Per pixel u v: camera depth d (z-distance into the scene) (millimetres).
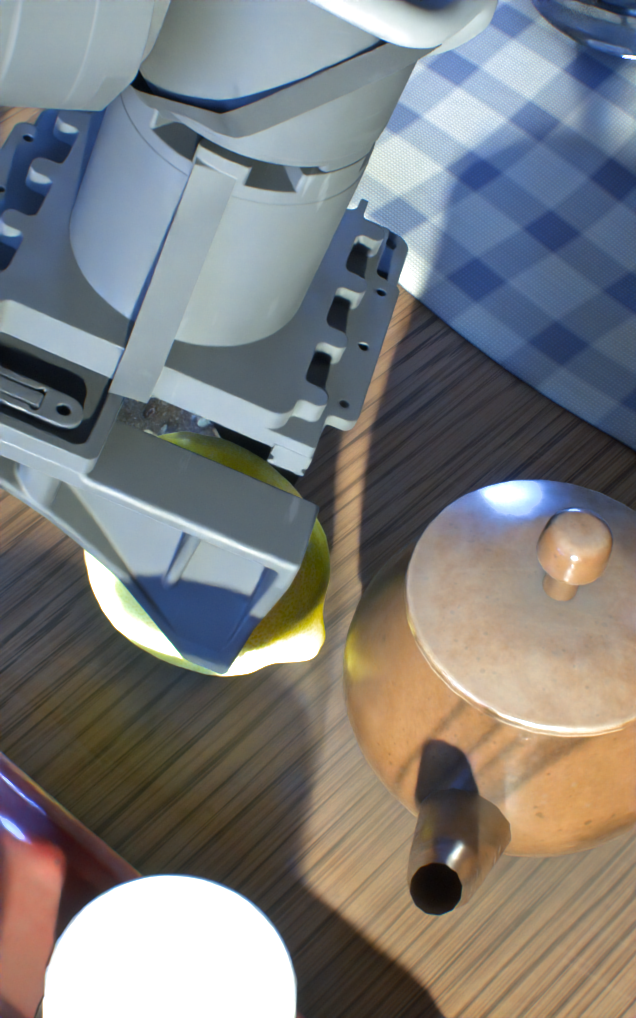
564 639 482
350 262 489
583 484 609
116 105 423
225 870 520
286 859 523
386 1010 502
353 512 593
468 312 643
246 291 436
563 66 720
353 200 667
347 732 548
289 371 452
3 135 668
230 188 411
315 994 502
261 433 448
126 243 433
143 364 437
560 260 662
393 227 662
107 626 559
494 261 658
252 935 401
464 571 492
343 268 479
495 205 674
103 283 444
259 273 433
